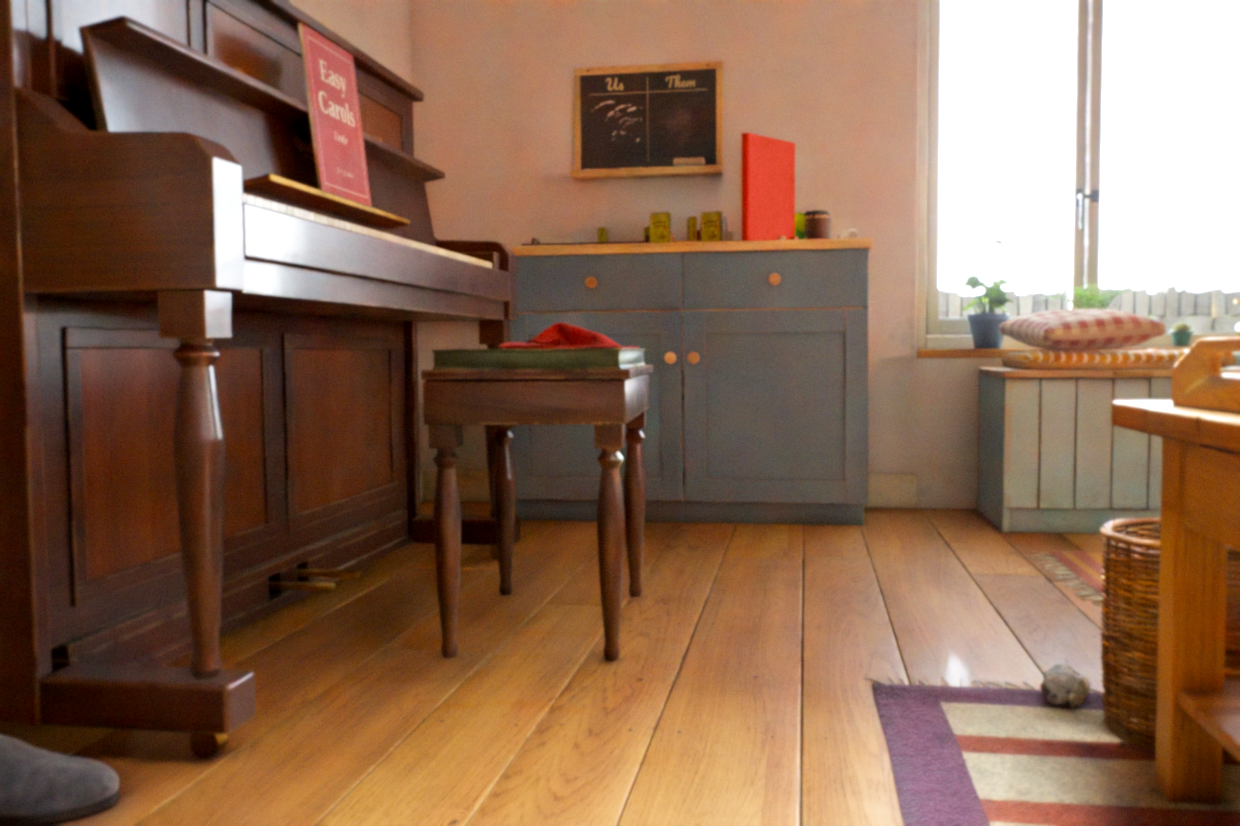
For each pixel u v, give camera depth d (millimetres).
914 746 1444
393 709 1628
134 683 1419
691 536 3127
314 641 2018
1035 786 1308
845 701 1647
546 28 3754
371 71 2515
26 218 1402
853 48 3594
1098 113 3669
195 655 1426
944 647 1943
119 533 1651
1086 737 1471
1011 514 3155
